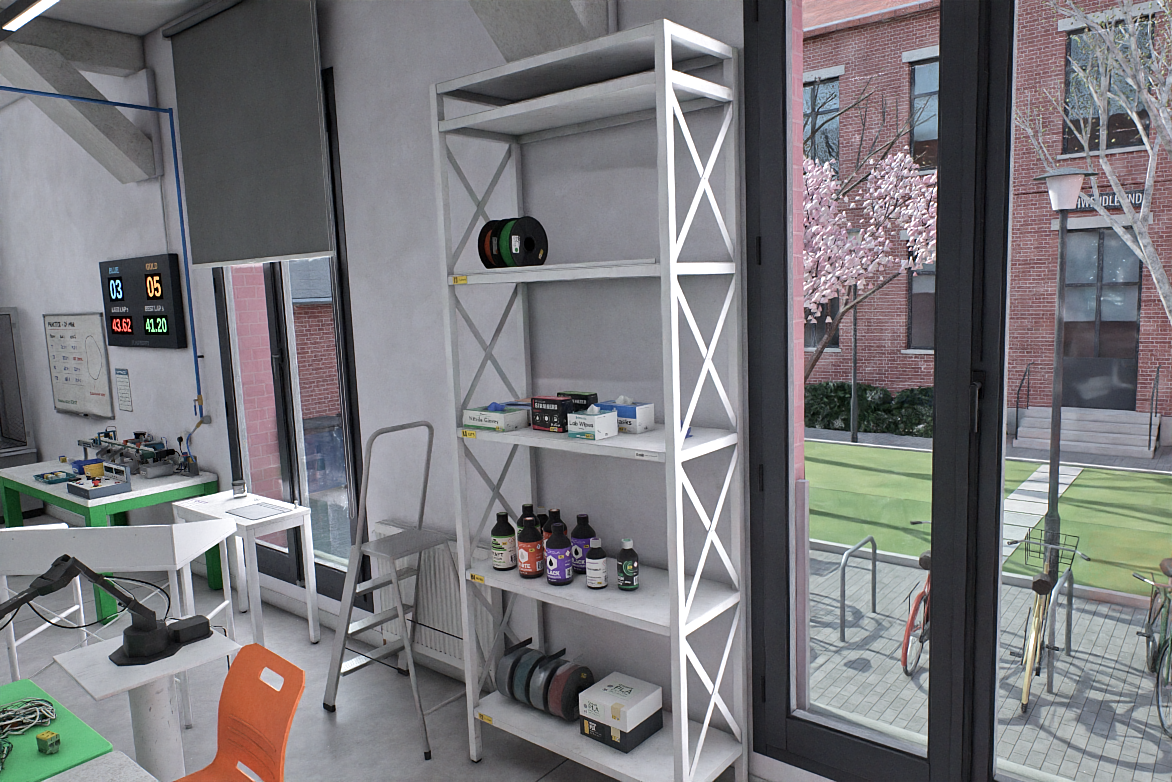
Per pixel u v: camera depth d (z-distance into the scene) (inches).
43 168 251.96
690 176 109.23
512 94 120.72
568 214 123.24
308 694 150.40
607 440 105.03
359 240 156.41
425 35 137.91
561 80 113.69
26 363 284.01
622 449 100.40
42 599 204.74
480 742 126.56
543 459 132.94
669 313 93.45
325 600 180.34
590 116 113.70
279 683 155.14
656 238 113.86
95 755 79.71
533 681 120.87
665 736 115.37
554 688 118.64
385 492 161.30
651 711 115.38
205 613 191.42
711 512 113.80
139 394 228.34
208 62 176.00
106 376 240.08
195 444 210.54
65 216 245.76
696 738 114.56
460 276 114.71
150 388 223.34
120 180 208.79
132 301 217.93
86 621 189.34
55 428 273.96
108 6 180.08
